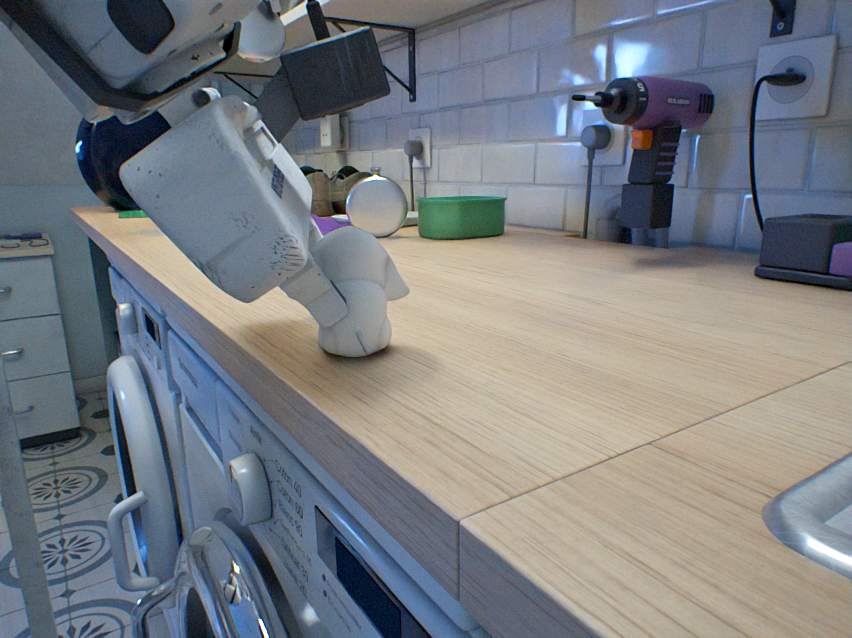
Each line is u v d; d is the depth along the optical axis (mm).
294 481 379
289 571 418
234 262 243
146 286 688
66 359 2201
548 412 270
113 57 253
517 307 472
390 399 287
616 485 208
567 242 868
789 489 198
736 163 748
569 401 283
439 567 204
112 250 942
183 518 861
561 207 1005
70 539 1683
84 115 284
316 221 1006
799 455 228
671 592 156
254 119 300
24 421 2167
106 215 1491
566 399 285
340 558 325
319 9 289
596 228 894
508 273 622
